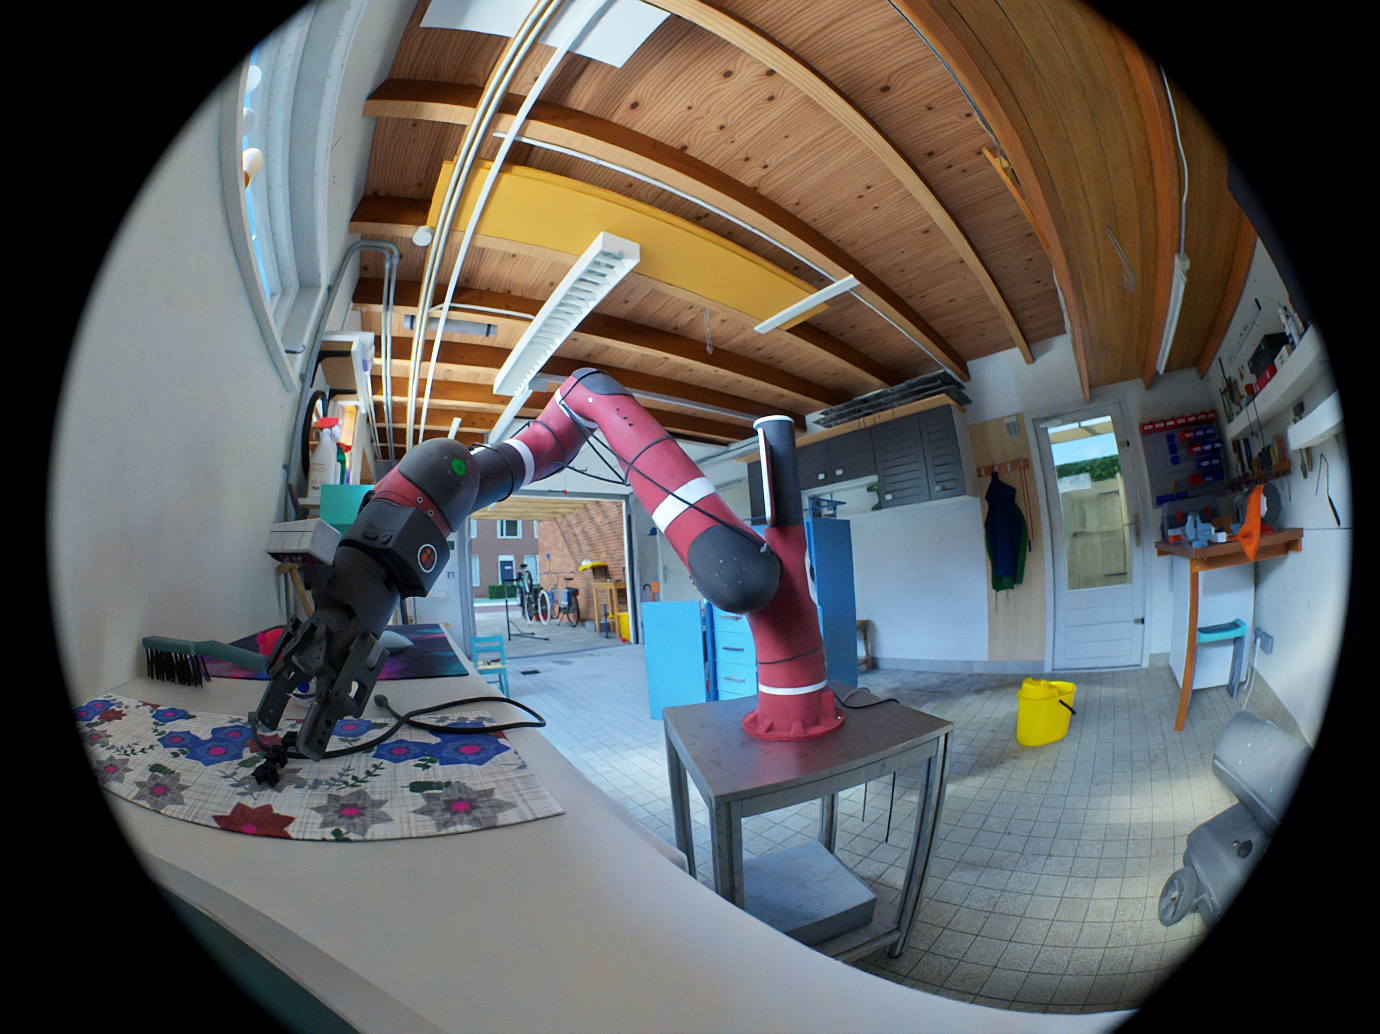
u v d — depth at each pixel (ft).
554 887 0.426
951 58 1.060
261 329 1.739
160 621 0.709
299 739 0.531
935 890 2.591
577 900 0.403
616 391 2.244
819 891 2.330
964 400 9.122
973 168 3.392
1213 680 2.952
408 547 0.928
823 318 8.061
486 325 6.428
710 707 3.107
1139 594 5.978
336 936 0.174
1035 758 4.382
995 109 1.368
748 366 9.824
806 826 4.414
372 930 0.221
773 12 1.668
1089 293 3.594
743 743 2.346
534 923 0.340
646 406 12.681
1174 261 1.790
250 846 0.225
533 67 2.152
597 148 3.184
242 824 0.256
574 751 7.305
